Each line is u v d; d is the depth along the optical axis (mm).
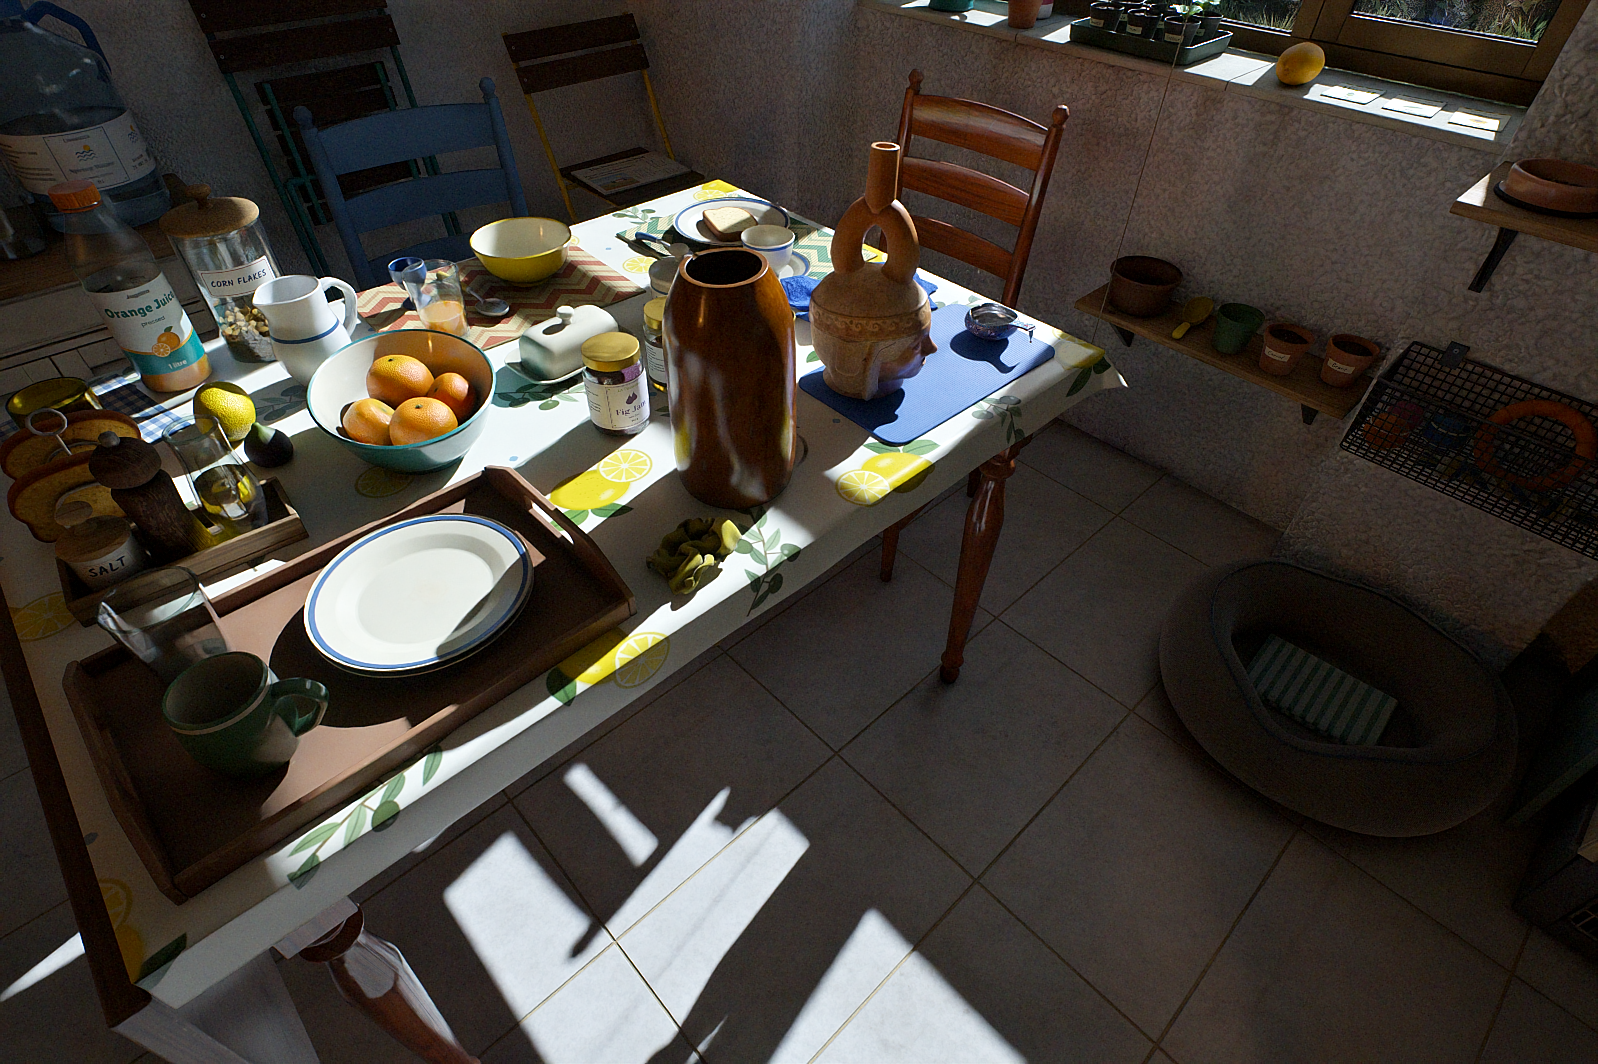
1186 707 1541
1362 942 1324
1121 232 1983
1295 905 1366
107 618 792
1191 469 2139
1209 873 1404
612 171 2479
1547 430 1355
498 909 1346
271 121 2013
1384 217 1585
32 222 1765
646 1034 1217
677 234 1437
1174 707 1595
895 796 1501
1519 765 1564
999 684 1686
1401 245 1586
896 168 932
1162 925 1340
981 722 1619
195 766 671
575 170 2497
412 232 2448
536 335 1083
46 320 1640
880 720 1620
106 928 617
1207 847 1437
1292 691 1585
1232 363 1755
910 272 987
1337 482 1650
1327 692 1583
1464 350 1386
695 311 765
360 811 652
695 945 1309
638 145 2818
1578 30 1131
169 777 664
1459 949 1318
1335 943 1323
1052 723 1619
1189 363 2009
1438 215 1523
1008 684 1686
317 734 695
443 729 696
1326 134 1592
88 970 1271
